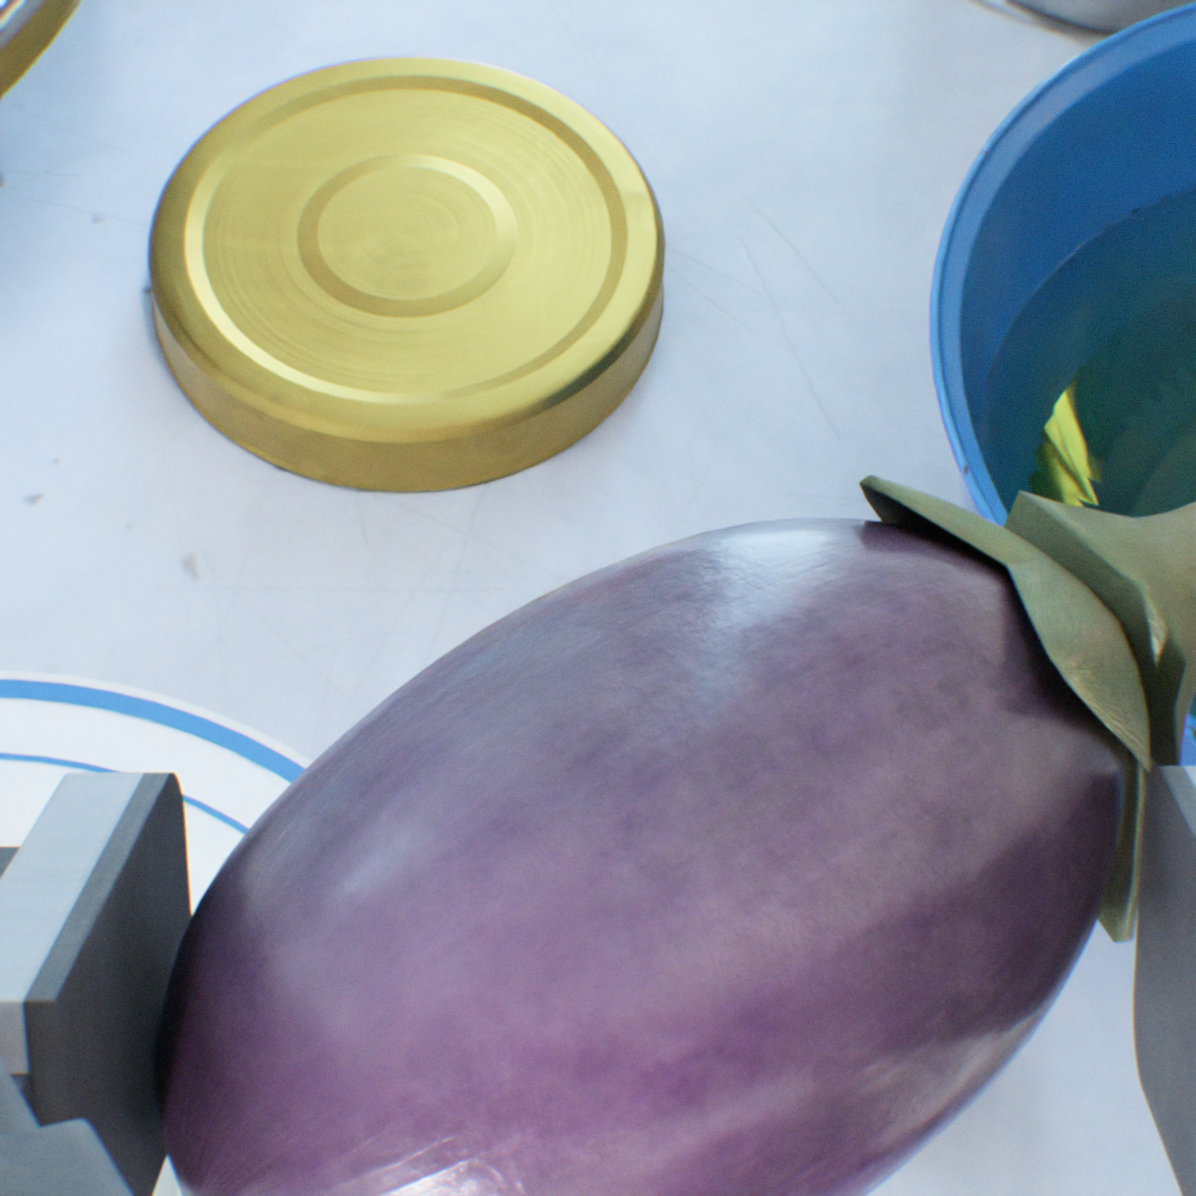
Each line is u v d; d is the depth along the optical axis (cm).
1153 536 17.8
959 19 56.2
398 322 48.6
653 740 14.7
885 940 14.7
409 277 49.2
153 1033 15.8
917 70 55.2
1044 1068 42.2
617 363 48.5
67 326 50.4
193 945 15.3
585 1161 14.1
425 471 47.9
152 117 53.7
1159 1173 41.2
